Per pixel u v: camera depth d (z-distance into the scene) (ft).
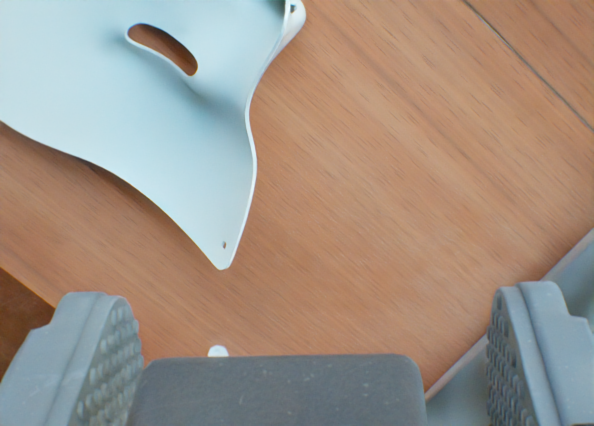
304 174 1.536
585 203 1.441
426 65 1.364
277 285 1.701
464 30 1.317
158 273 1.756
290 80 1.434
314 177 1.535
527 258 1.531
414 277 1.613
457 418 1.749
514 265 1.546
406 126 1.434
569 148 1.391
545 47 1.304
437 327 1.670
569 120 1.363
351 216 1.565
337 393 0.341
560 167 1.414
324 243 1.615
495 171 1.445
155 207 1.657
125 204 1.670
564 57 1.306
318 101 1.445
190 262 1.718
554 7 1.267
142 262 1.748
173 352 1.881
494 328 0.607
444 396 1.721
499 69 1.341
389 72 1.385
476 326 1.647
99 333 0.549
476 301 1.612
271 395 0.341
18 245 1.800
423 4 1.309
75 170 1.650
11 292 7.478
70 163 1.642
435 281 1.607
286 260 1.659
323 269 1.651
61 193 1.691
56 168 1.657
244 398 0.341
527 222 1.488
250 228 1.634
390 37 1.351
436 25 1.323
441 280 1.602
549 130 1.380
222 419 0.331
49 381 0.506
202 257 1.704
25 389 0.502
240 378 0.351
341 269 1.641
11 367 0.522
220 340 1.827
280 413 0.333
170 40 1.442
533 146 1.403
